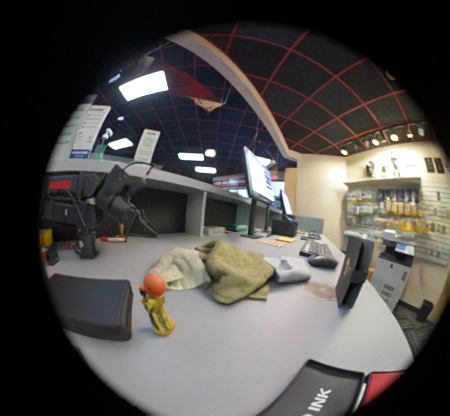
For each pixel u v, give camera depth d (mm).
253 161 666
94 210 126
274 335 106
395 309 631
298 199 2803
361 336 69
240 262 279
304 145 2222
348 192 1993
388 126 497
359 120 837
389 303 669
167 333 79
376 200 1467
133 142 2481
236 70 534
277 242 683
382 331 55
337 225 2374
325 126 1382
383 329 57
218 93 1427
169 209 591
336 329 98
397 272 702
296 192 2814
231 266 246
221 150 4282
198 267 208
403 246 693
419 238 552
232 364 65
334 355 60
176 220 637
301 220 1773
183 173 490
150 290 69
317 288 213
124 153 2954
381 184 1255
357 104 565
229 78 632
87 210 108
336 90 536
